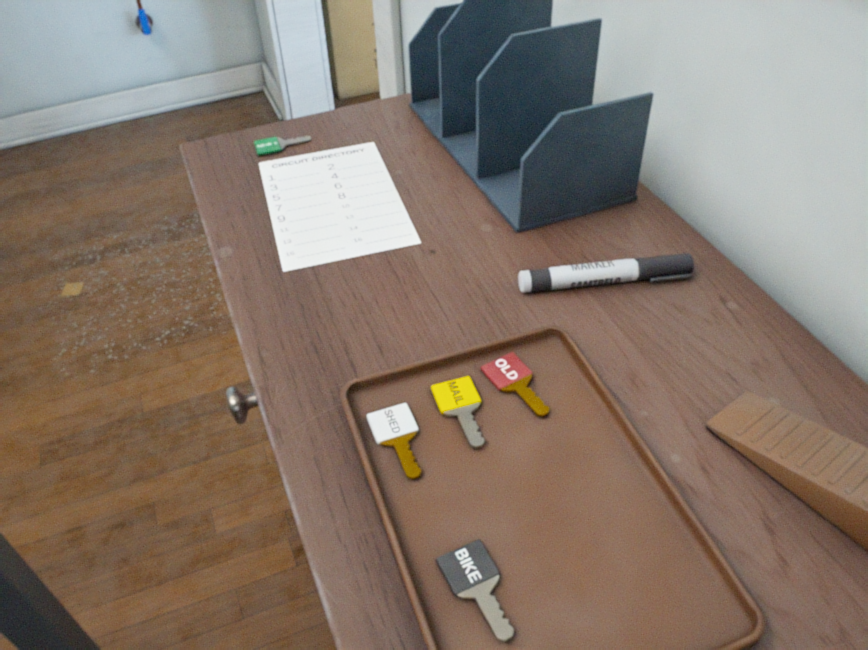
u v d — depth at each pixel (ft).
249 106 8.048
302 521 1.265
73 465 4.578
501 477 1.308
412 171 2.072
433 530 1.235
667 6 1.741
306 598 3.902
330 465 1.350
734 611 1.112
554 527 1.231
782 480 1.271
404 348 1.564
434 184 2.020
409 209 1.936
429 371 1.493
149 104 7.938
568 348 1.520
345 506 1.285
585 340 1.565
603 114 1.706
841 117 1.370
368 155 2.141
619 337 1.568
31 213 6.672
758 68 1.531
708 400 1.434
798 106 1.461
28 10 6.924
